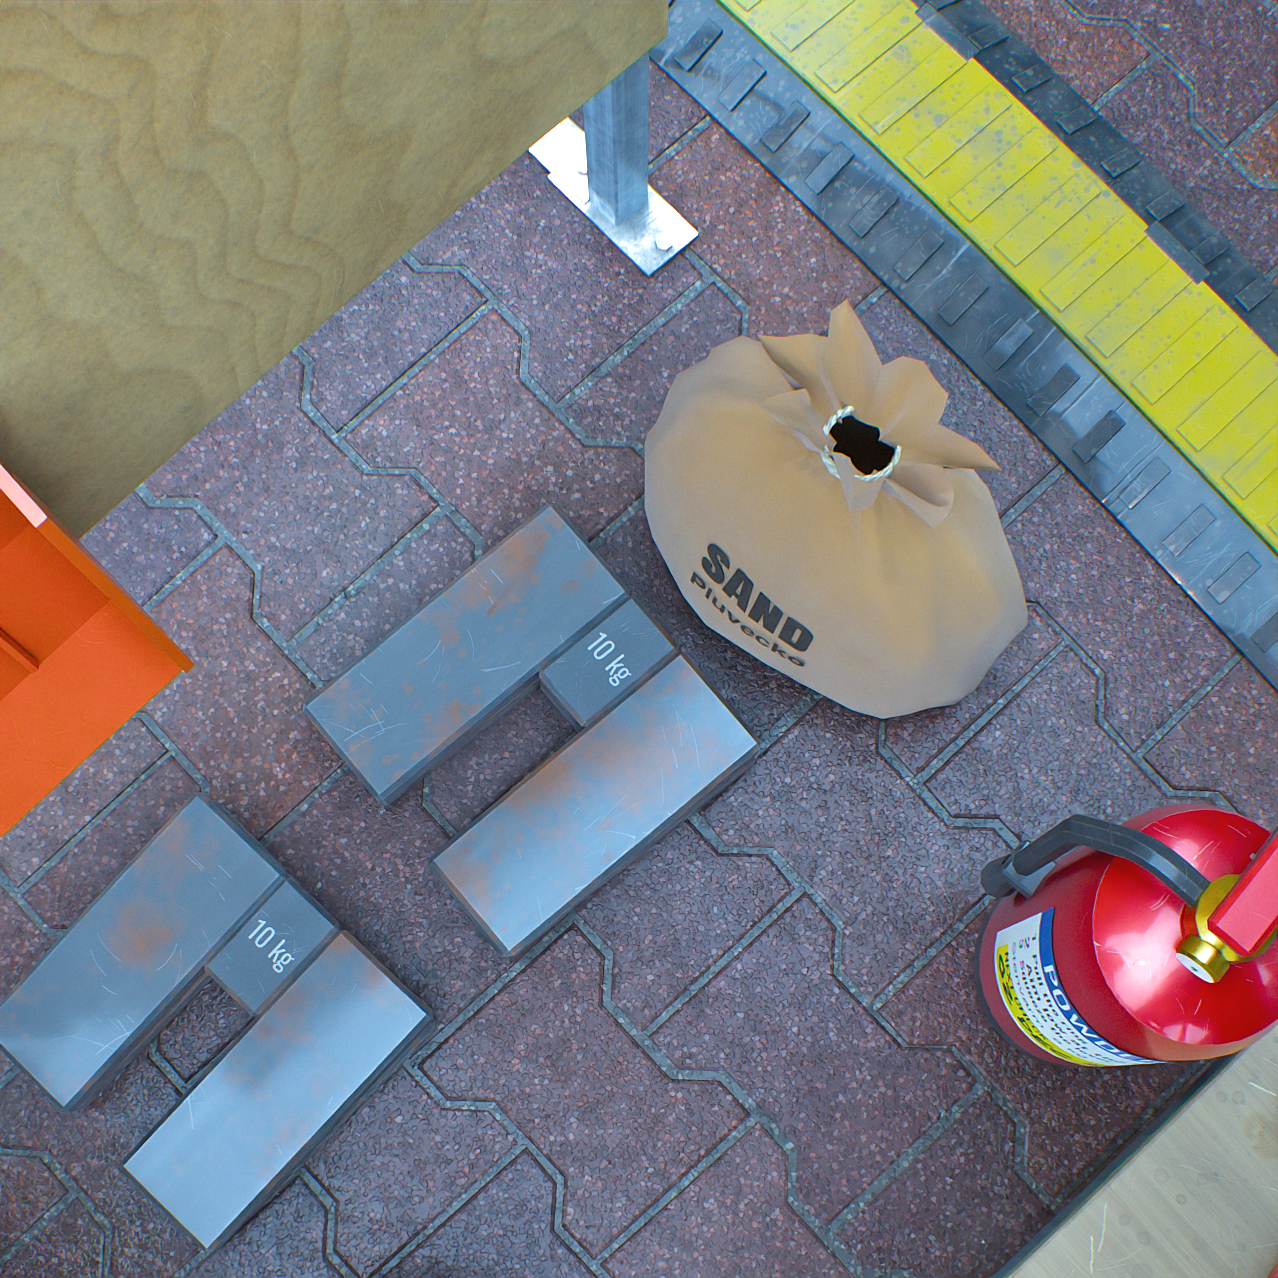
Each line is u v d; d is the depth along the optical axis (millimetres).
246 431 1589
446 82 1125
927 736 1541
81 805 1559
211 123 976
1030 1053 1482
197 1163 1466
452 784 1551
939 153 1544
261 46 949
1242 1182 1324
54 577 1200
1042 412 1550
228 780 1557
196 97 945
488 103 1188
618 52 1261
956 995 1519
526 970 1533
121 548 1581
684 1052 1523
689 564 1462
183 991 1496
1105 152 1566
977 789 1535
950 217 1541
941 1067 1515
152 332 1116
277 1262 1516
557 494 1573
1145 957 1124
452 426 1582
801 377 1236
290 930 1482
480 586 1505
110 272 1025
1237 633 1533
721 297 1586
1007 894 1422
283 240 1142
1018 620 1382
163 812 1556
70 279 1000
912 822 1535
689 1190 1511
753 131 1589
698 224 1593
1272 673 1529
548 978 1532
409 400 1586
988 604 1320
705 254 1590
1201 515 1519
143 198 988
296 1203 1521
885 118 1549
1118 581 1549
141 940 1485
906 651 1342
